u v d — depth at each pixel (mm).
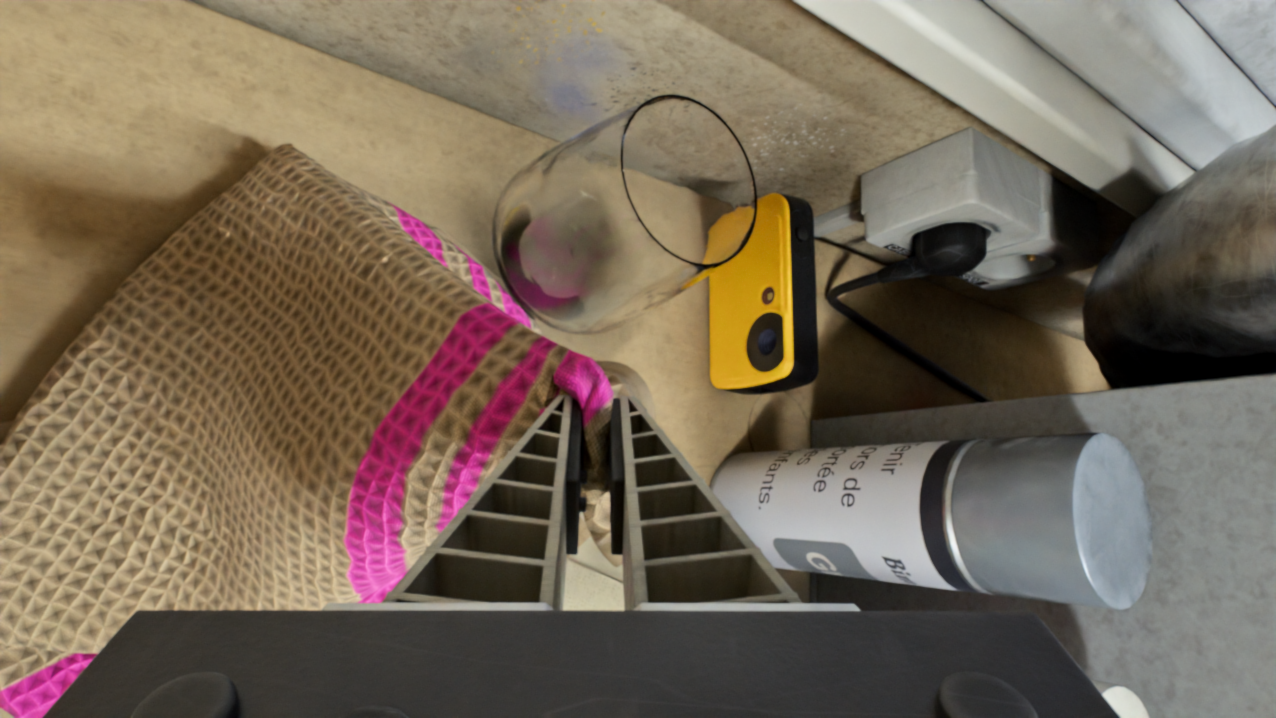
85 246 261
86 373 237
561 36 317
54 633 223
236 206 251
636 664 51
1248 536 274
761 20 300
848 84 340
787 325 372
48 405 232
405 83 340
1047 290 602
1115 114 333
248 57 301
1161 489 300
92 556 231
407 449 167
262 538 211
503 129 366
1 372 243
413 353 178
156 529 237
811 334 381
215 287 247
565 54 330
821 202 465
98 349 240
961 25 262
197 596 235
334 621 54
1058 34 283
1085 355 703
